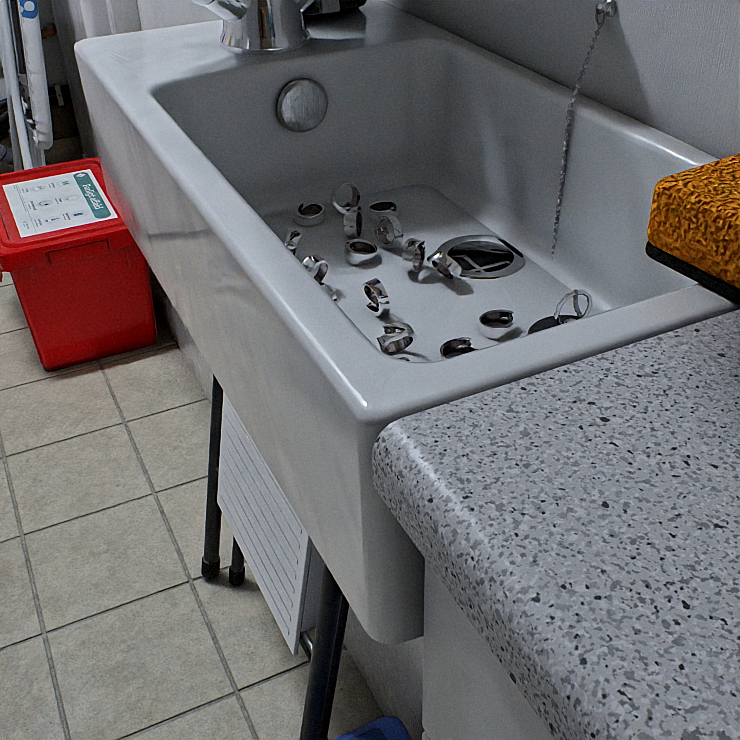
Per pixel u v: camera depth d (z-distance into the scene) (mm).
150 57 634
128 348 1803
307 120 639
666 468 271
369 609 359
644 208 501
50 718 1133
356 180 685
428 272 589
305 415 361
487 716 316
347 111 658
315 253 611
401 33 670
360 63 644
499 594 239
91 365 1772
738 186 354
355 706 1138
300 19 641
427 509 268
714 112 466
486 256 627
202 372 1646
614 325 337
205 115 613
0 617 1266
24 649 1220
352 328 340
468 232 634
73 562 1347
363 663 1150
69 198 1763
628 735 202
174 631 1239
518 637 232
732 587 233
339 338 334
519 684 238
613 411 295
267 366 397
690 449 278
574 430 287
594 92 548
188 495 1461
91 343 1760
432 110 680
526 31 593
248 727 1118
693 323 341
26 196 1776
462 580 254
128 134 558
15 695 1162
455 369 316
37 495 1469
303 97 629
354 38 662
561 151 557
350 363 320
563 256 577
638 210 506
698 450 278
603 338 330
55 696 1160
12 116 2259
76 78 2232
